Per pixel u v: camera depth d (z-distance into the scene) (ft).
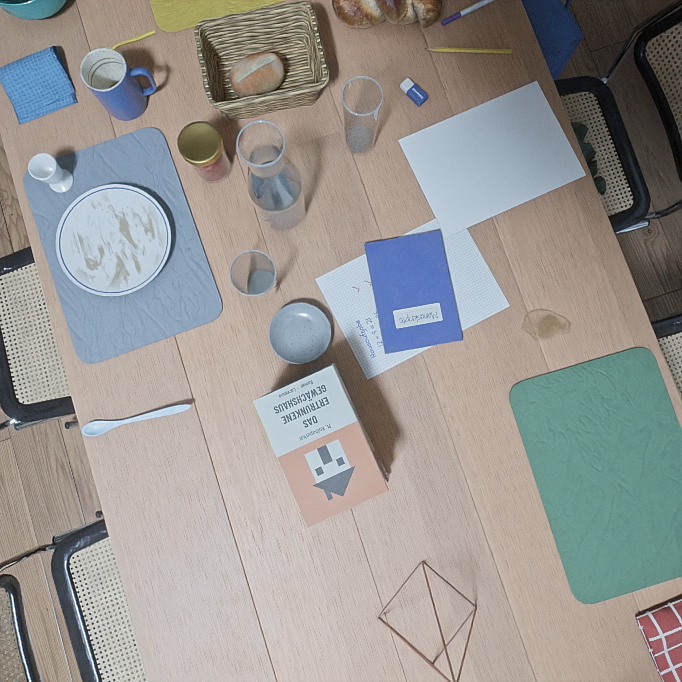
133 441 2.791
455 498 2.759
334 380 2.388
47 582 5.057
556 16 4.378
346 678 2.657
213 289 2.872
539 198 2.947
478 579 2.713
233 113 2.866
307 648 2.673
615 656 2.671
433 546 2.731
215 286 2.874
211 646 2.674
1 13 3.071
